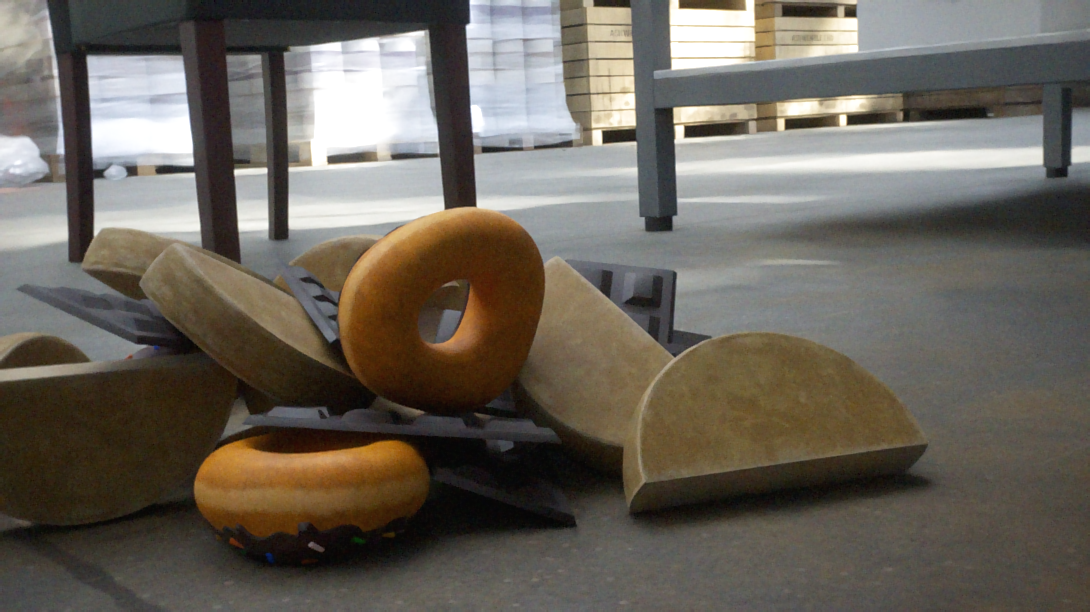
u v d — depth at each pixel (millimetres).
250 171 6707
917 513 524
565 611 439
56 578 502
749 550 490
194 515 576
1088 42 1355
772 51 10729
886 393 574
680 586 457
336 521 487
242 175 6032
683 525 524
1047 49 1390
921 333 934
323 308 629
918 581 450
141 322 544
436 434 526
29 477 553
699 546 498
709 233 1812
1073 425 652
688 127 10533
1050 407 692
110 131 6779
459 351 576
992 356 837
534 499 533
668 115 1874
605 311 626
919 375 790
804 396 563
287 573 493
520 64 8306
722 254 1531
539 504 529
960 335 918
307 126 7280
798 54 10898
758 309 1089
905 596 437
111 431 564
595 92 8909
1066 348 851
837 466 557
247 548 497
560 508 534
